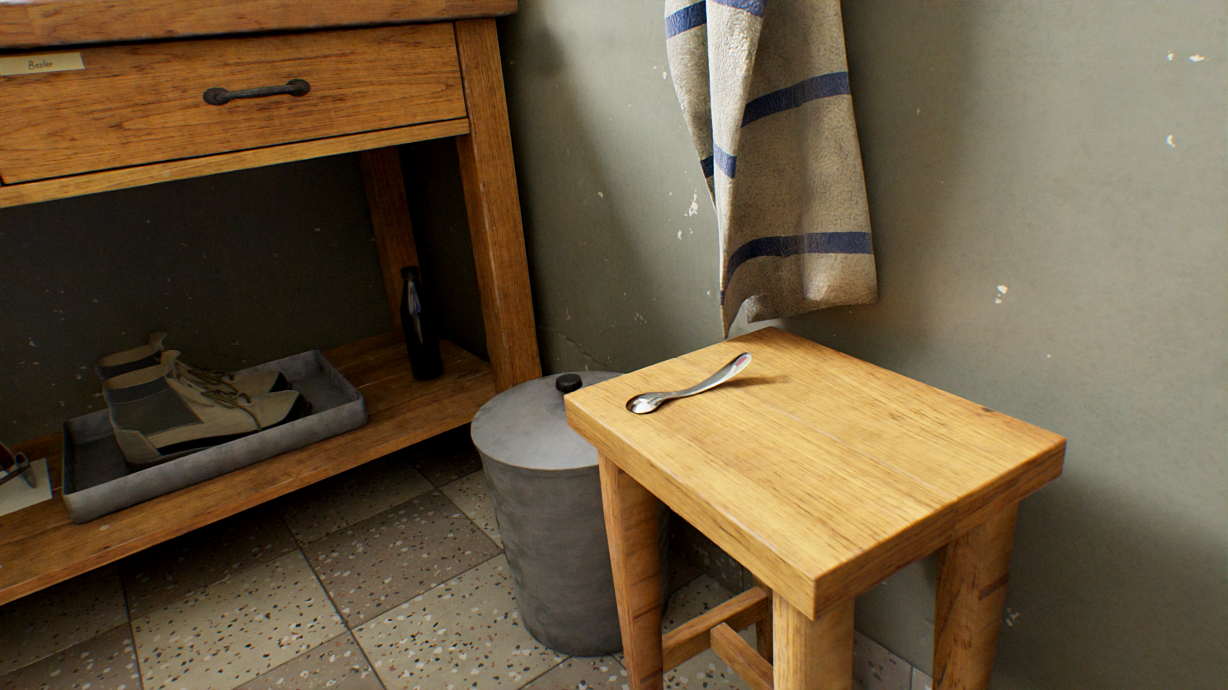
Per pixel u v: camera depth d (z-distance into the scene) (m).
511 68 1.146
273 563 1.217
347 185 1.578
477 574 1.144
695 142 0.749
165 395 1.099
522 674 0.952
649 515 0.719
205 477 1.103
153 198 1.375
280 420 1.190
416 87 1.039
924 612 0.787
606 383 0.713
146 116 0.861
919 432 0.578
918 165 0.650
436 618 1.062
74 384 1.371
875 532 0.471
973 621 0.602
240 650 1.039
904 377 0.668
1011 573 0.690
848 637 0.509
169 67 0.863
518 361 1.246
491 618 1.052
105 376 1.157
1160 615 0.594
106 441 1.260
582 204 1.094
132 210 1.360
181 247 1.421
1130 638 0.618
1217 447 0.529
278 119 0.944
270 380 1.300
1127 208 0.531
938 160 0.634
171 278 1.424
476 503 1.325
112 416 1.084
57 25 0.764
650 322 1.040
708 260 0.905
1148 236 0.526
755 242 0.796
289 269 1.548
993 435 0.564
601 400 0.680
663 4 0.847
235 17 0.856
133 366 1.166
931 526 0.487
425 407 1.275
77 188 0.838
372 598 1.114
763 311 0.832
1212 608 0.562
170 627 1.096
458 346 1.529
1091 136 0.536
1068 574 0.646
